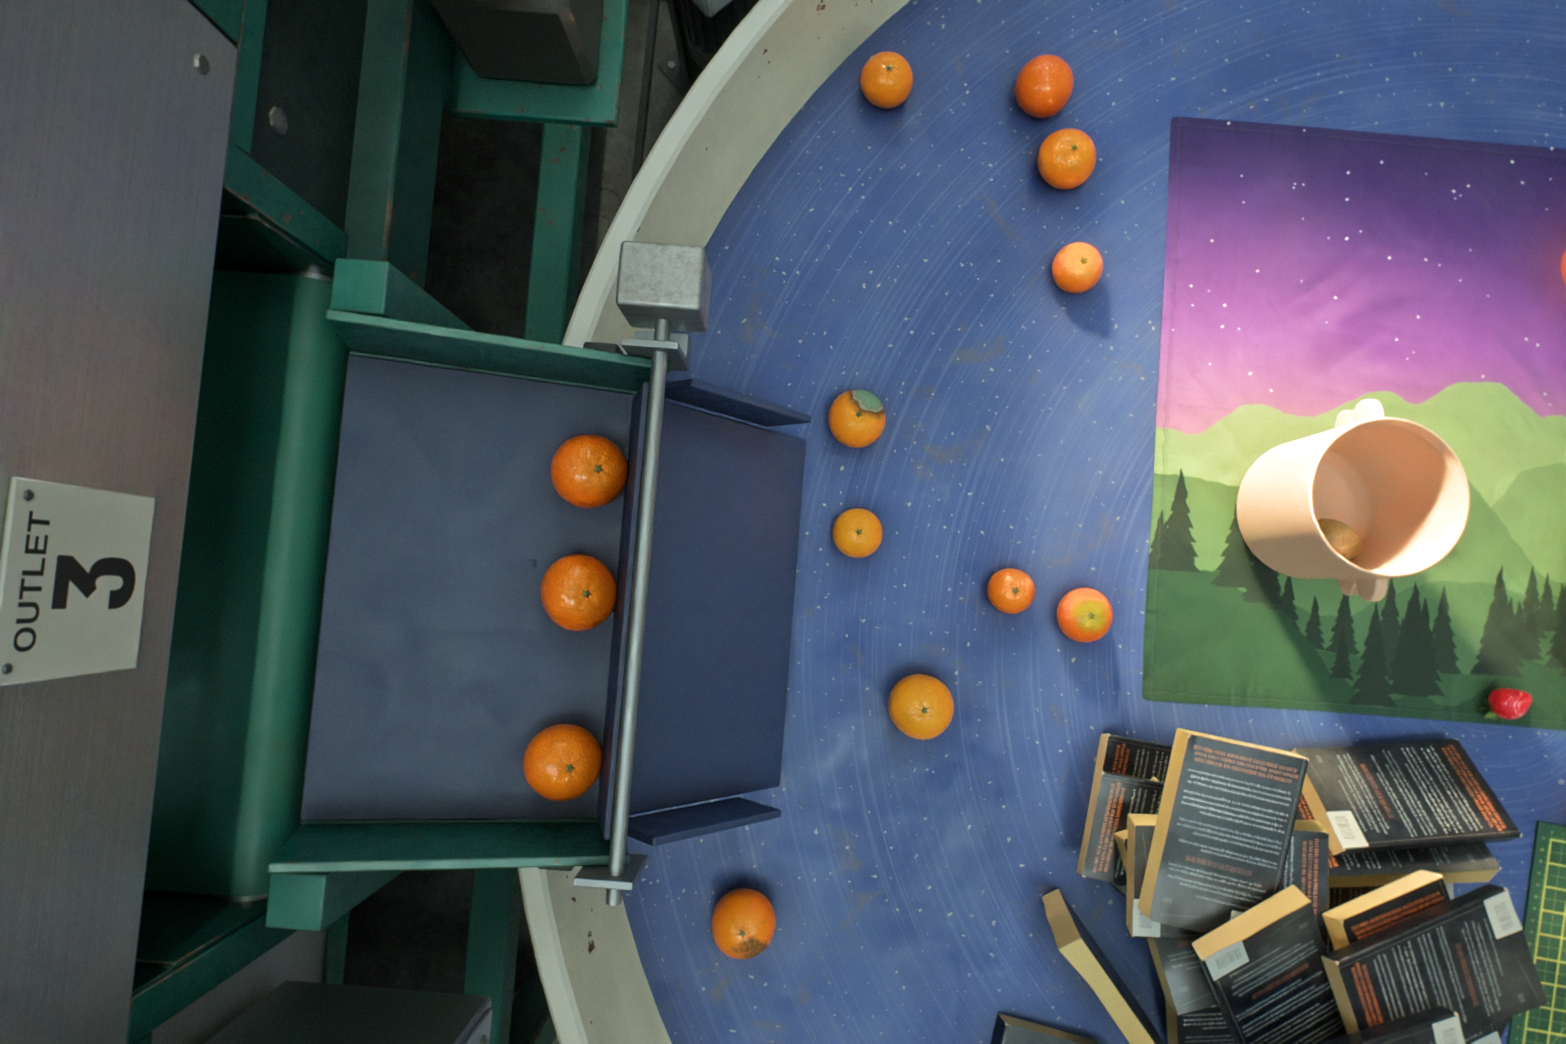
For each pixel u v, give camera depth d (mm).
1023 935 924
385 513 690
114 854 489
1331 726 935
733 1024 919
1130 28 975
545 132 1297
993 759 933
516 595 719
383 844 641
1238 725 935
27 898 434
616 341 885
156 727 514
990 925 925
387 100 688
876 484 949
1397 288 959
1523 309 957
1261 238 962
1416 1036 740
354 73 680
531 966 1685
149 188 478
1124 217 964
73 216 430
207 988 580
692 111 847
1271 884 787
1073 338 957
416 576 696
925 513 947
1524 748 934
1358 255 961
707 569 814
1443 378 953
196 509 663
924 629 941
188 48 498
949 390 954
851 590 943
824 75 967
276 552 663
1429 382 953
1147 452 950
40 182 411
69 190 427
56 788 446
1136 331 957
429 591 699
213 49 518
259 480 665
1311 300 958
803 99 966
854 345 956
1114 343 956
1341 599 941
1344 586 848
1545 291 958
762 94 911
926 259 961
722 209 960
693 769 807
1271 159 966
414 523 697
